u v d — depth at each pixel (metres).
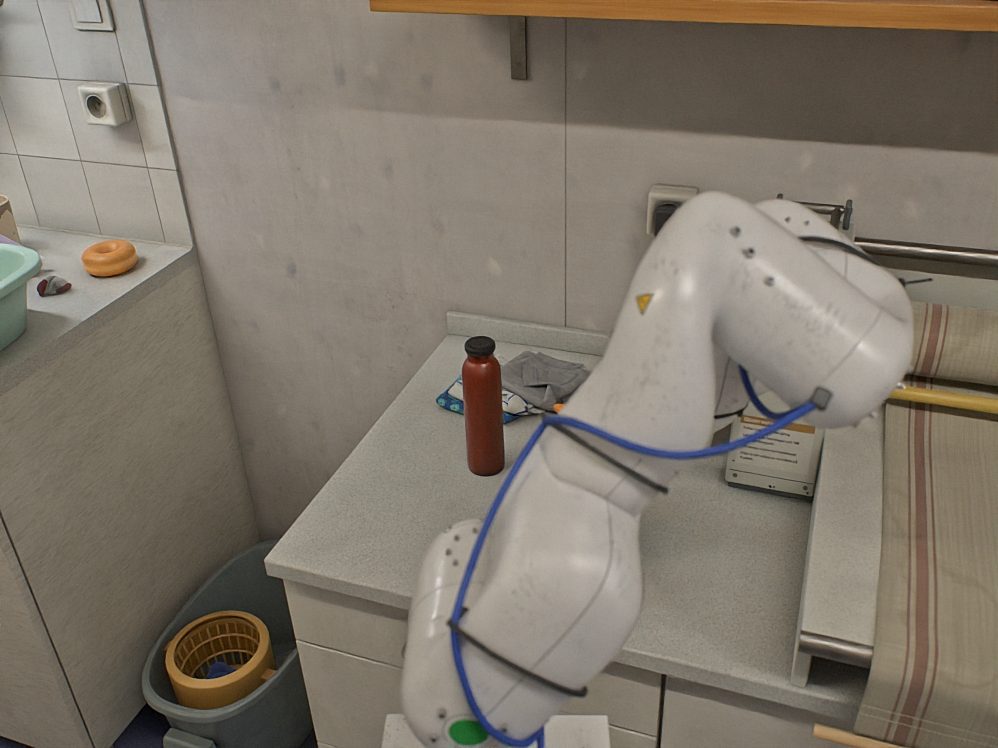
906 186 1.278
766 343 0.580
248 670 1.692
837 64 1.231
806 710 1.021
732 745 1.089
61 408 1.511
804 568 1.122
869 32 1.200
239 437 1.997
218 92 1.582
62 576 1.569
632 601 0.555
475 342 1.216
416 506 1.252
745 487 1.252
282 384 1.874
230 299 1.808
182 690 1.684
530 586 0.545
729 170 1.350
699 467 1.301
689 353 0.555
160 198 1.731
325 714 1.348
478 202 1.517
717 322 0.591
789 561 1.137
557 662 0.565
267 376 1.878
